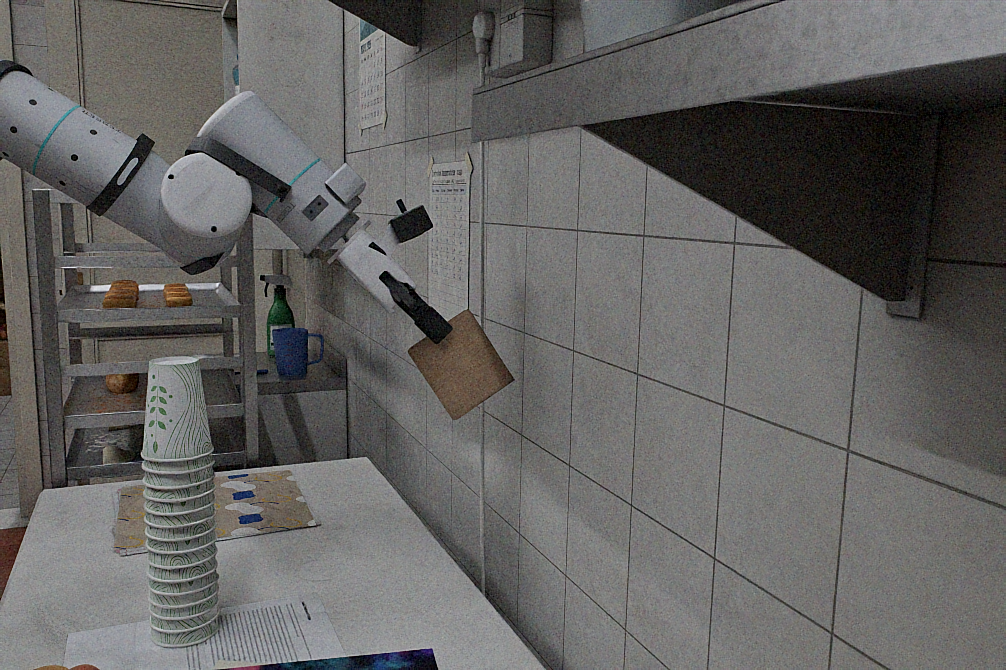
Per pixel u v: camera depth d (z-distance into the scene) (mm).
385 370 1900
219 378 1981
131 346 3379
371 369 2023
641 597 918
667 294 847
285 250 3600
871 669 622
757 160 509
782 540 705
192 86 3330
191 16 3291
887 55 223
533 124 428
